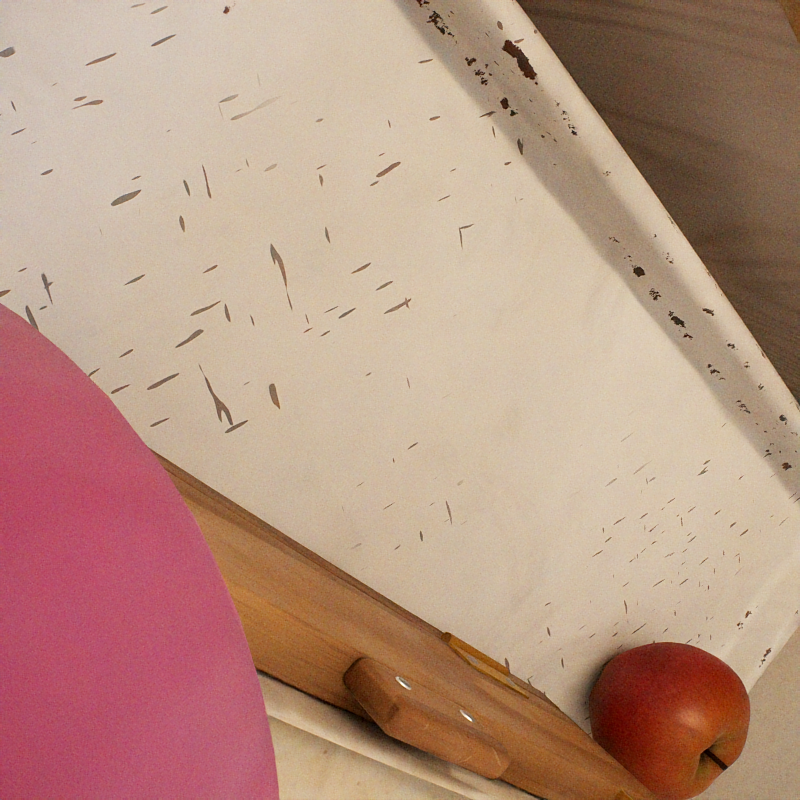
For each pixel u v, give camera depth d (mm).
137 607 58
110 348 255
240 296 271
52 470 57
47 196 230
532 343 342
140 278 252
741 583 491
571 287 342
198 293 264
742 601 499
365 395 310
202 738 61
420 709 224
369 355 305
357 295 293
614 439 388
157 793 52
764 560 495
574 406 367
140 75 231
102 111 230
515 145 305
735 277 527
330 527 323
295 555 290
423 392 323
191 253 258
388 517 336
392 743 248
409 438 327
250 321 276
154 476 72
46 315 242
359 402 310
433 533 351
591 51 404
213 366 275
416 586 357
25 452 55
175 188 248
